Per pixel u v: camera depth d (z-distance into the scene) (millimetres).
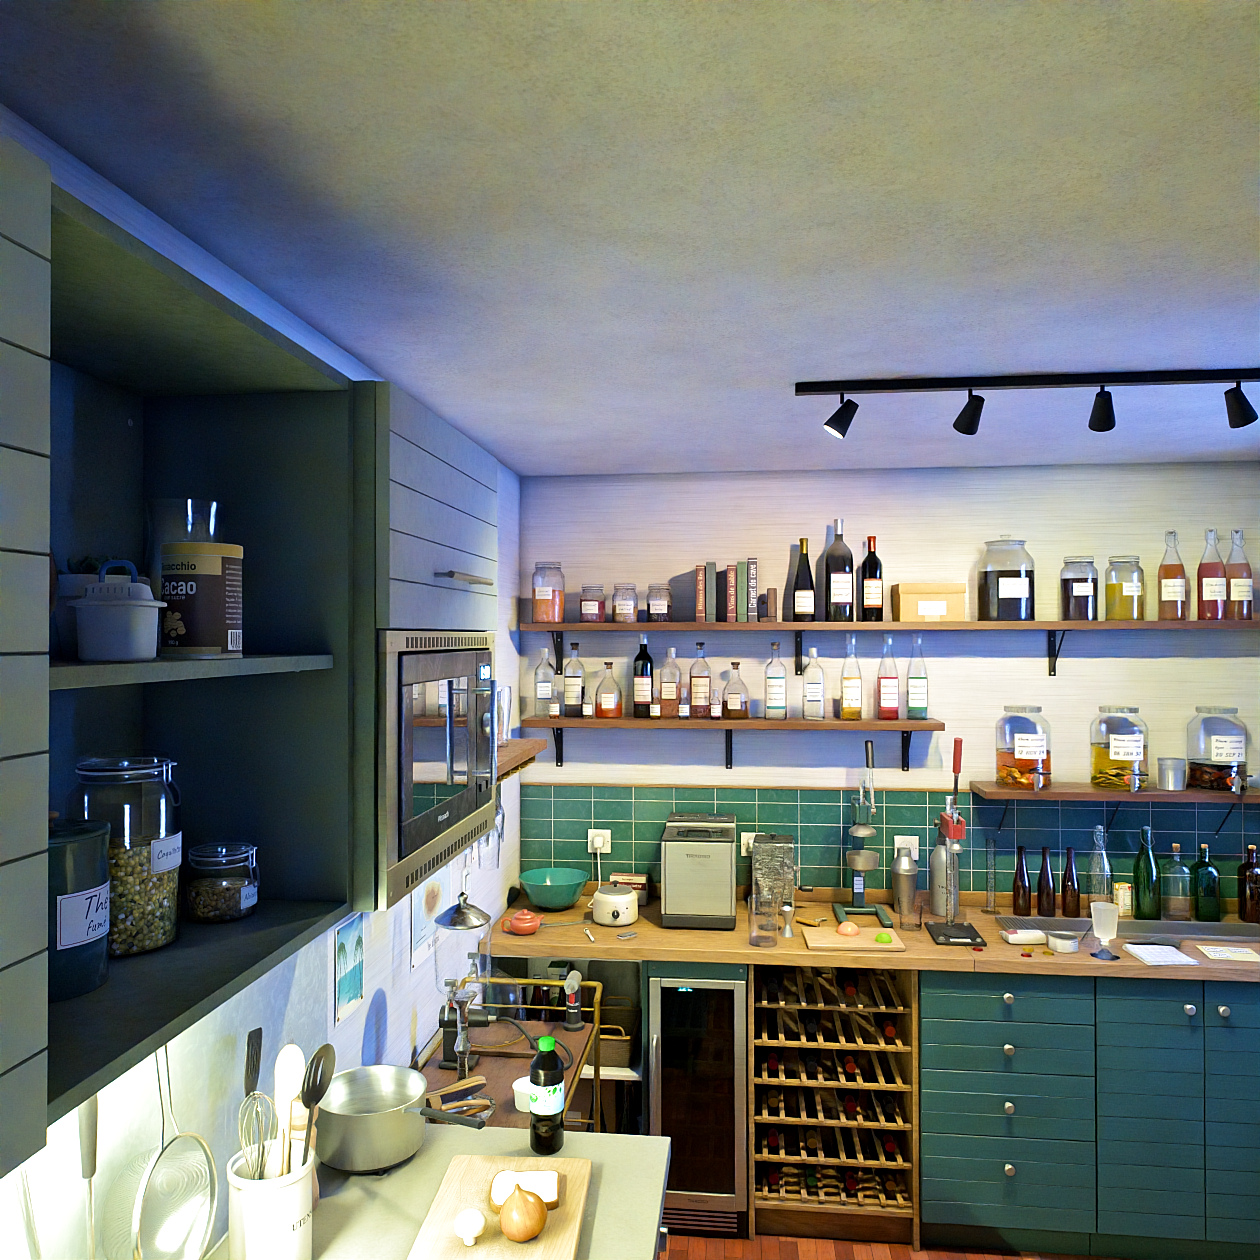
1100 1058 2908
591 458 3335
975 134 1185
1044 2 939
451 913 2223
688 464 3455
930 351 2089
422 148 1217
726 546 3618
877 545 3556
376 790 1348
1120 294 1742
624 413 2663
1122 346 2056
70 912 969
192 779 1350
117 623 963
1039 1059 2927
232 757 1344
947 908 3208
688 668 3630
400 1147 1761
